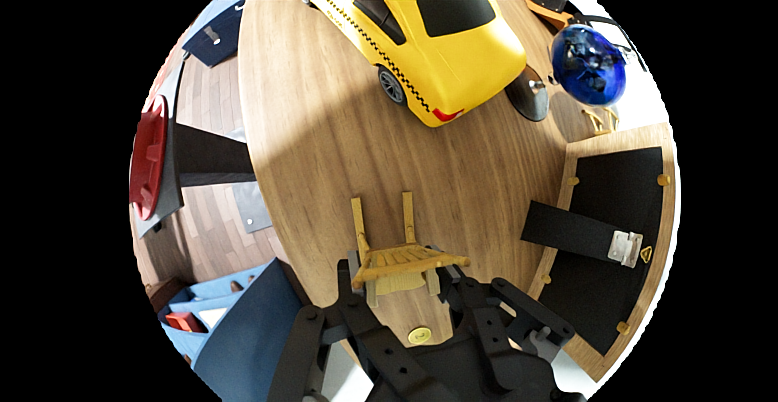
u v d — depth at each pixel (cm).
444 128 16.5
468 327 7.7
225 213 73.5
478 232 18.2
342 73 14.1
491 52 9.6
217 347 23.8
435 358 5.8
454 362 5.7
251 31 11.2
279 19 11.8
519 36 17.6
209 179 32.9
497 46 9.7
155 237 56.4
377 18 8.4
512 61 10.3
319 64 13.6
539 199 19.8
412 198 16.4
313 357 5.1
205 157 27.8
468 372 5.2
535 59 18.4
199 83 59.7
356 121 14.8
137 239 42.4
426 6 7.4
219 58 58.5
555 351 5.8
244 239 77.0
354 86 14.5
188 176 23.3
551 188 20.1
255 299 52.4
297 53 13.0
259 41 11.8
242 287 70.3
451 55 9.1
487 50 9.5
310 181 14.5
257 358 35.9
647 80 9.2
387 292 12.7
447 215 17.3
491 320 7.0
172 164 13.5
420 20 7.8
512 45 10.1
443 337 18.8
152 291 29.4
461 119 16.7
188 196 66.2
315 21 12.8
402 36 8.6
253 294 52.6
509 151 18.2
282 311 65.3
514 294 9.1
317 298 15.4
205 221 70.4
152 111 9.2
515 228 19.2
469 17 8.3
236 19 41.2
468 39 9.0
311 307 7.2
